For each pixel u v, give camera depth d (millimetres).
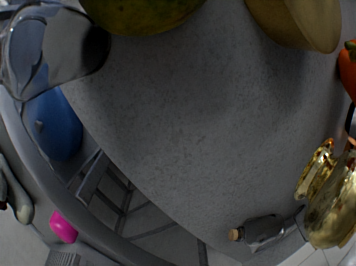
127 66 89
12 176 89
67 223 109
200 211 152
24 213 84
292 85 97
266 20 66
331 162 107
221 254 363
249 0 66
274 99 102
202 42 85
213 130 111
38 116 236
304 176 144
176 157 119
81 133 324
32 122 245
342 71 73
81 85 91
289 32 56
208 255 387
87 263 217
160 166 123
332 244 54
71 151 302
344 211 51
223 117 107
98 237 124
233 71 93
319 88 97
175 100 100
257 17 72
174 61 90
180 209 149
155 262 175
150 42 84
